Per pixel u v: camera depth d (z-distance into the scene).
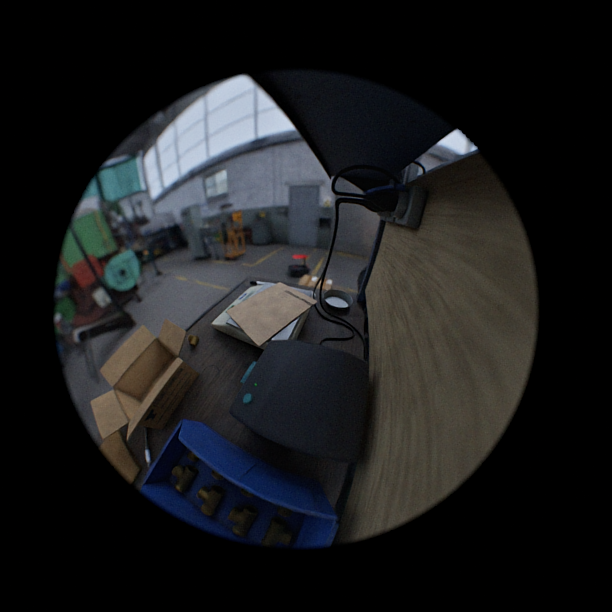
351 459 0.118
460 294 0.086
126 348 0.228
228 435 0.231
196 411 0.261
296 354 0.253
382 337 0.284
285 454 0.210
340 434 0.142
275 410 0.172
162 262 4.226
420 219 0.163
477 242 0.059
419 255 0.176
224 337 0.473
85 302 0.892
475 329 0.062
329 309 0.608
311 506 0.072
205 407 0.276
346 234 3.716
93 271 0.807
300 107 0.062
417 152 0.094
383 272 0.370
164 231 5.278
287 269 2.913
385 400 0.177
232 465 0.124
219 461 0.117
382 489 0.065
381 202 0.190
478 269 0.062
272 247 4.394
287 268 2.956
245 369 0.382
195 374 0.333
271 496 0.078
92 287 1.008
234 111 1.619
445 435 0.050
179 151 2.731
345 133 0.108
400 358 0.183
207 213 4.742
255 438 0.235
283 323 0.413
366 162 0.200
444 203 0.097
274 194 3.582
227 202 4.181
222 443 0.190
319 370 0.223
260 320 0.421
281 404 0.180
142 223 1.689
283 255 3.680
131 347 0.241
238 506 0.099
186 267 3.347
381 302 0.346
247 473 0.119
